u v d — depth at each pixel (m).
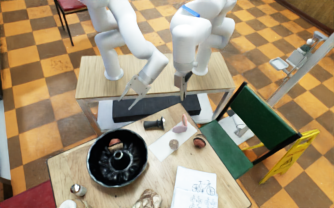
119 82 1.194
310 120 1.974
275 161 1.665
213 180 0.785
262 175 1.579
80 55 2.192
